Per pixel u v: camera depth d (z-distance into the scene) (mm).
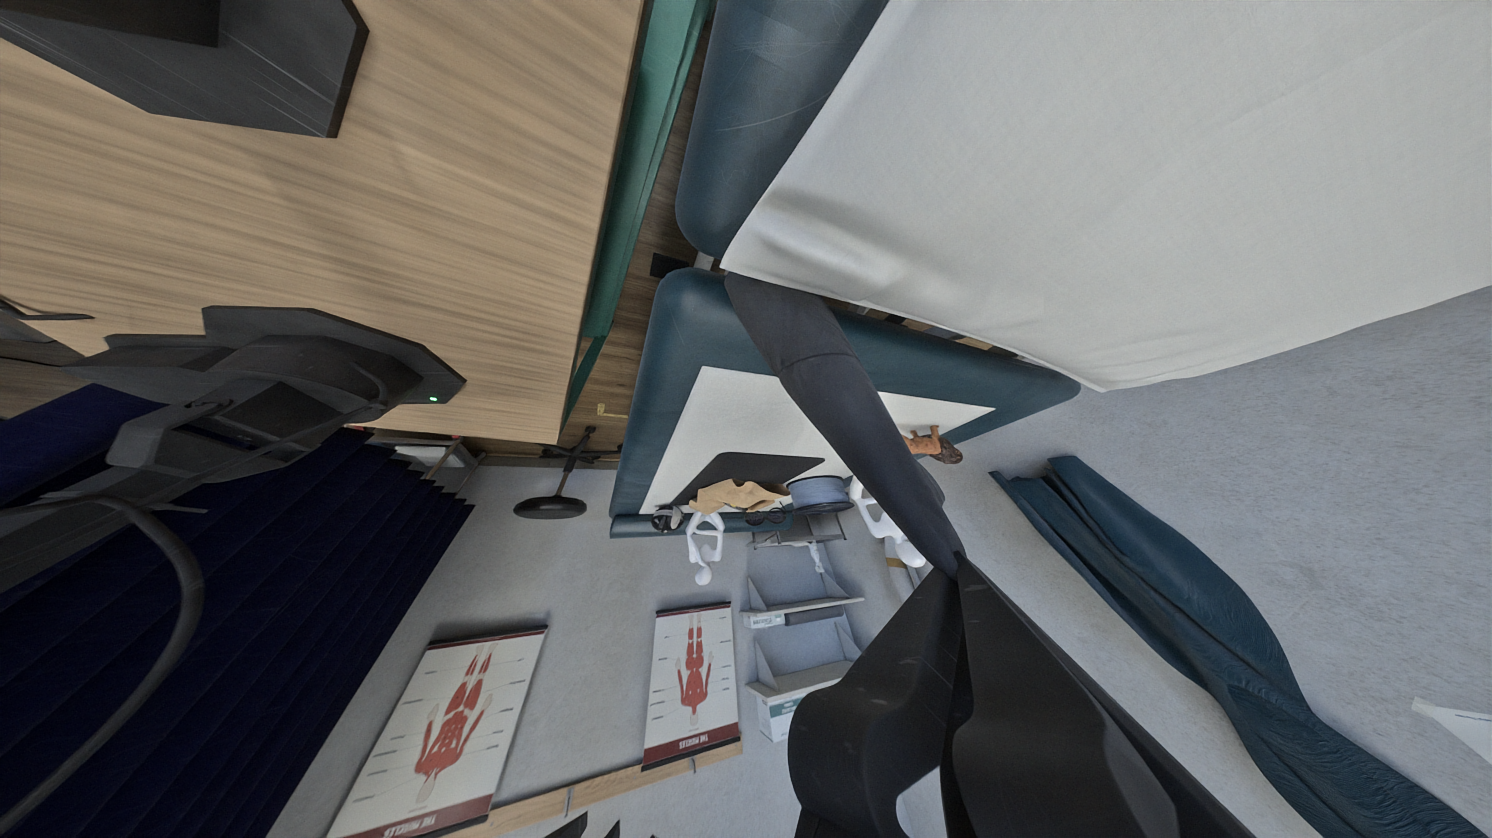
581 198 231
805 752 54
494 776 1012
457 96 178
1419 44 79
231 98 167
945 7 88
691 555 818
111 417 428
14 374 984
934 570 92
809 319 166
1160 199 111
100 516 214
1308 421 707
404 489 1019
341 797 920
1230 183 107
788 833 1149
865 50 105
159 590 506
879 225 133
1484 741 514
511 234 249
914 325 1152
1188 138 95
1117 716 54
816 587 1905
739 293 196
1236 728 674
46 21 141
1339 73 84
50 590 417
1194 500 823
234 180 203
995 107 95
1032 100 92
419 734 1024
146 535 482
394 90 174
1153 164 102
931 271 155
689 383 341
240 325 295
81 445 402
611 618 1453
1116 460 969
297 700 824
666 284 246
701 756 1212
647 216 726
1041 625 1043
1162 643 789
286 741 784
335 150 195
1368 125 94
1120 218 117
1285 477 717
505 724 1098
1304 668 653
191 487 249
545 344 363
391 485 939
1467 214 123
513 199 227
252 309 282
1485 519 545
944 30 89
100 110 171
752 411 408
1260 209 115
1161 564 795
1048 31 82
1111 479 970
